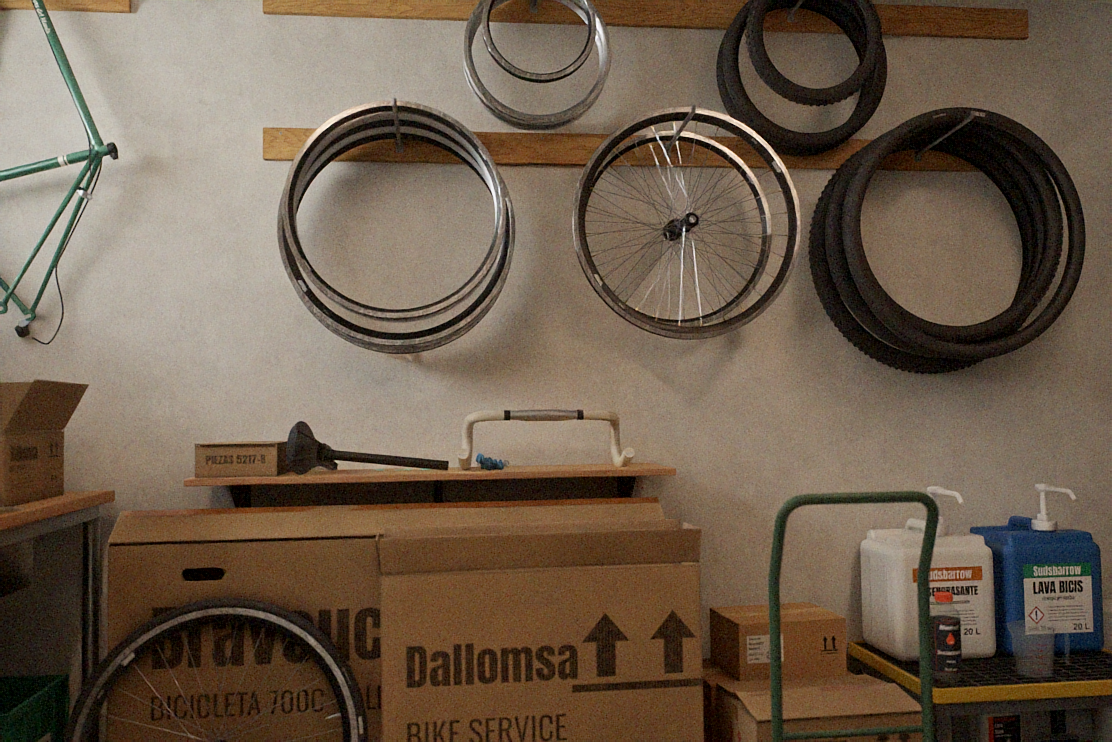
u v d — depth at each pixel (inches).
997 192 116.35
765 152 102.89
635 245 107.74
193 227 104.88
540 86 110.20
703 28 112.52
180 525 91.66
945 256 115.18
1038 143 104.67
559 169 110.03
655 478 109.74
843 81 114.63
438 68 108.89
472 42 106.61
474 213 108.63
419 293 107.49
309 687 90.66
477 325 108.10
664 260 111.02
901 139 103.19
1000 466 114.80
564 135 109.39
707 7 112.12
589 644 86.22
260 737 89.96
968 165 115.13
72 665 101.37
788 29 113.24
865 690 88.79
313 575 91.18
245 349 104.95
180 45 105.59
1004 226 116.26
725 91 109.49
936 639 94.37
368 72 107.92
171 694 89.16
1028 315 109.43
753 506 110.96
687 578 87.70
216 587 90.11
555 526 92.83
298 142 105.79
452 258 108.10
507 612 85.32
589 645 86.22
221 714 89.61
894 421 113.47
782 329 112.34
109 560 89.07
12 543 82.19
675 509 109.85
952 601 101.70
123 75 104.72
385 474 95.17
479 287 108.32
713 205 112.02
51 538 101.69
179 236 104.66
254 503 104.33
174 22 105.63
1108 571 115.85
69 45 104.19
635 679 86.63
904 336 102.11
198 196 105.09
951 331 104.98
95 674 86.10
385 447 106.27
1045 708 92.65
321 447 98.67
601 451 109.13
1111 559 115.96
